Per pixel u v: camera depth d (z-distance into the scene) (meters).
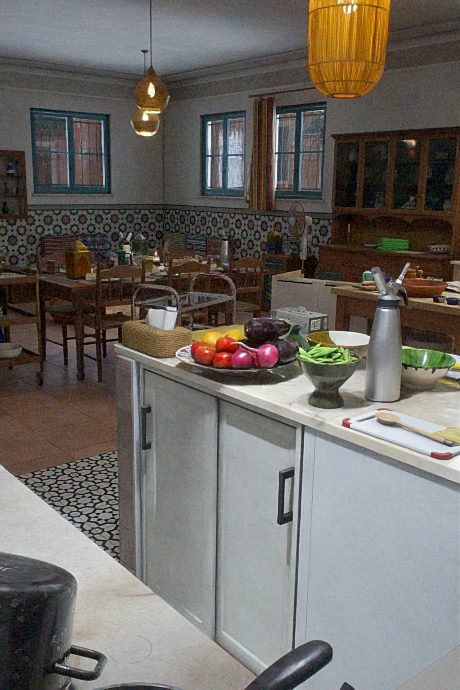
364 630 1.637
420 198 6.628
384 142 7.226
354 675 1.684
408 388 1.910
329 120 7.774
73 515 3.162
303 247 7.738
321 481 1.683
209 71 9.008
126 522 2.451
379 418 1.579
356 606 1.647
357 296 4.450
